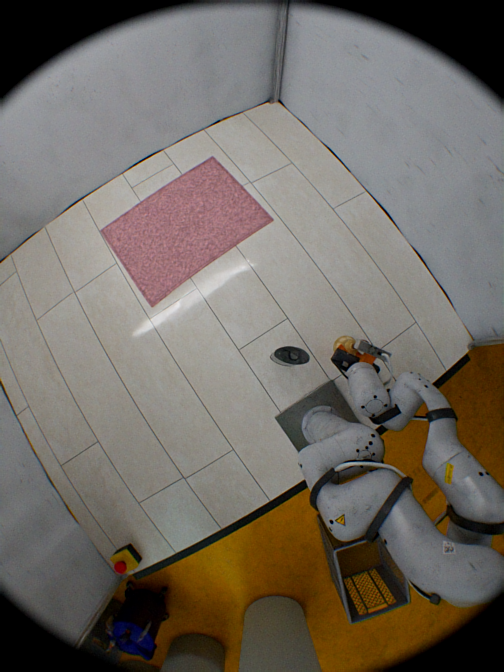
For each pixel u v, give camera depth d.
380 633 1.496
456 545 0.283
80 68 0.475
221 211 0.857
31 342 0.813
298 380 0.807
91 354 0.811
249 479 0.776
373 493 0.392
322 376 0.809
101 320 0.822
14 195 0.670
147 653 1.126
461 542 0.354
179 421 0.792
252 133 0.899
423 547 0.300
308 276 0.840
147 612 1.297
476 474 0.348
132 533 0.753
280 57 0.719
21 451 0.728
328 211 0.865
